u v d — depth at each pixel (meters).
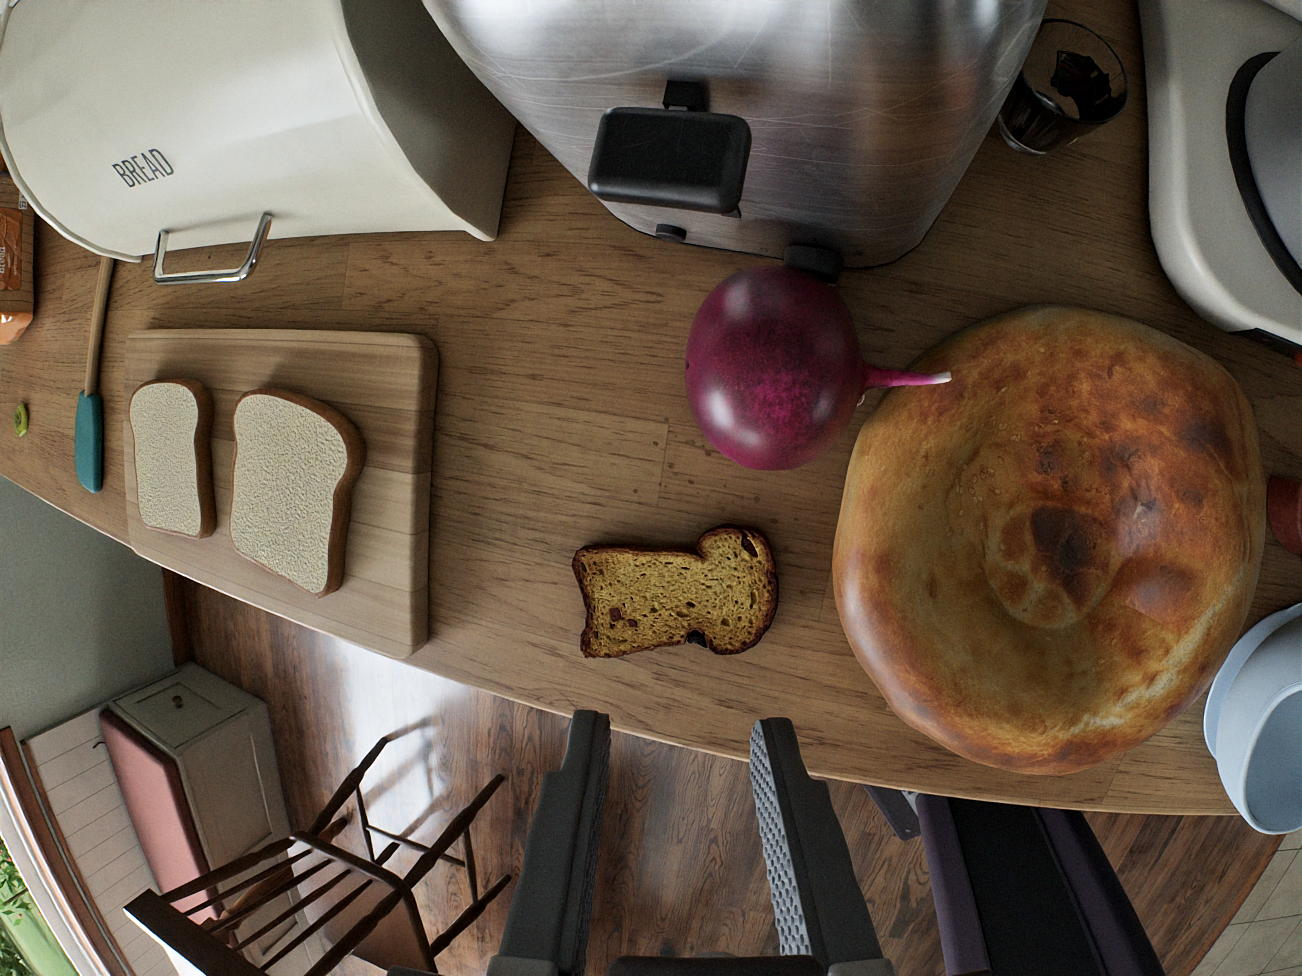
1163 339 0.200
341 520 0.312
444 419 0.316
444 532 0.327
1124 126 0.211
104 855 1.272
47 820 1.083
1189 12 0.157
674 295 0.278
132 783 1.329
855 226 0.185
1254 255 0.175
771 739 0.172
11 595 1.040
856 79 0.099
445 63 0.210
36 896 1.030
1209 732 0.242
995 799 0.280
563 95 0.127
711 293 0.218
